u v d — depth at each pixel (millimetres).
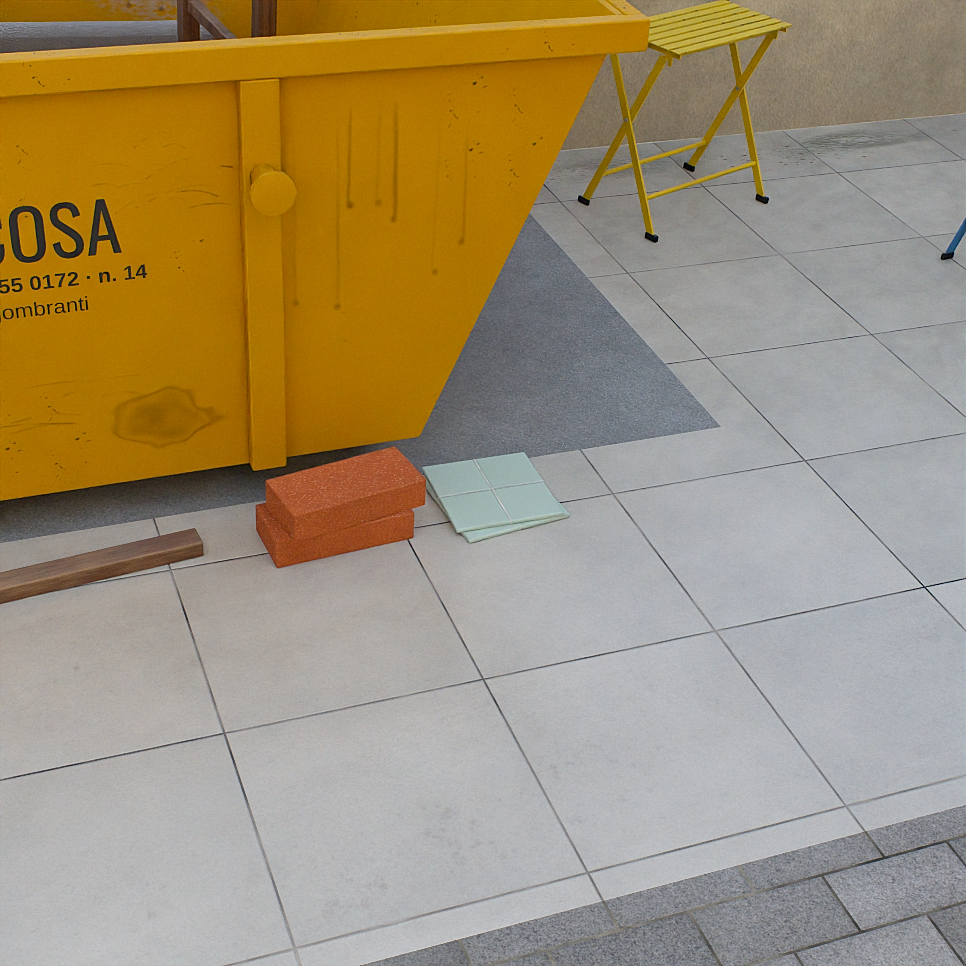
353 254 2504
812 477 2869
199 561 2554
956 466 2929
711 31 3560
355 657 2379
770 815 2156
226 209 2381
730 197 3910
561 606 2511
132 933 1927
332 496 2539
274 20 2618
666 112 4147
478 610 2491
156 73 2195
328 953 1919
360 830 2089
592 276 3499
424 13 3041
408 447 2873
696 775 2212
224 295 2462
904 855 2109
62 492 2692
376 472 2604
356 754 2207
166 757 2180
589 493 2783
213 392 2554
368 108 2372
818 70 4245
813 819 2154
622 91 3580
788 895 2039
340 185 2428
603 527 2699
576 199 3844
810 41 4184
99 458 2547
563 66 2451
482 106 2439
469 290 2622
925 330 3377
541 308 3358
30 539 2576
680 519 2733
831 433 3001
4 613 2416
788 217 3829
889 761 2258
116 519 2636
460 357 3161
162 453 2585
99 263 2356
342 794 2141
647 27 2432
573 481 2812
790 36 4153
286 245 2452
